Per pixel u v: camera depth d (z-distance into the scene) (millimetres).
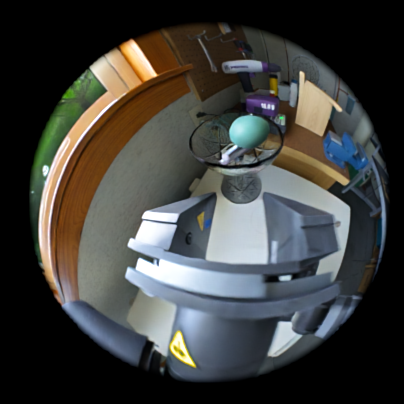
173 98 203
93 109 90
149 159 263
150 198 321
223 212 297
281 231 62
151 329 188
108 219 212
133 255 323
